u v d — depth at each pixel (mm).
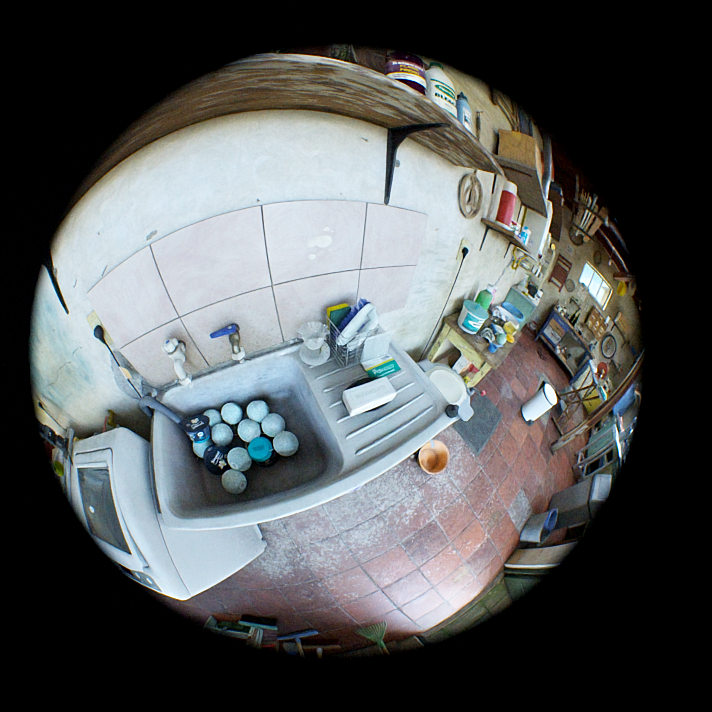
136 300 229
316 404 470
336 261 451
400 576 443
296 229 343
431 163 295
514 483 744
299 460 496
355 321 471
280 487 426
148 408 353
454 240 583
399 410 444
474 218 522
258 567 466
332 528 751
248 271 361
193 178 153
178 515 185
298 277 436
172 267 250
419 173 321
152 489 217
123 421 367
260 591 302
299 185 274
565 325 1387
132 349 281
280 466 476
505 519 535
